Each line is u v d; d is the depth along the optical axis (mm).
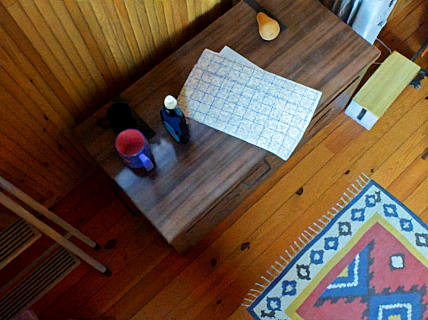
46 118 1316
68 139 1496
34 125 1298
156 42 1444
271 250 1665
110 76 1395
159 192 1233
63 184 1700
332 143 1821
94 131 1303
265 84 1350
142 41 1381
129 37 1317
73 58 1204
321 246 1664
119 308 1595
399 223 1693
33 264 1440
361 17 1614
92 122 1314
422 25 2030
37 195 1616
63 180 1681
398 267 1632
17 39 1016
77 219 1716
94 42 1220
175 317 1582
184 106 1321
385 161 1790
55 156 1508
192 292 1613
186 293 1612
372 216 1703
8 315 1358
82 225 1708
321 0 1772
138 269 1645
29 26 1013
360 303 1589
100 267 1533
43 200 1678
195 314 1585
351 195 1740
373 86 1762
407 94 1901
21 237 1225
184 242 1404
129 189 1237
